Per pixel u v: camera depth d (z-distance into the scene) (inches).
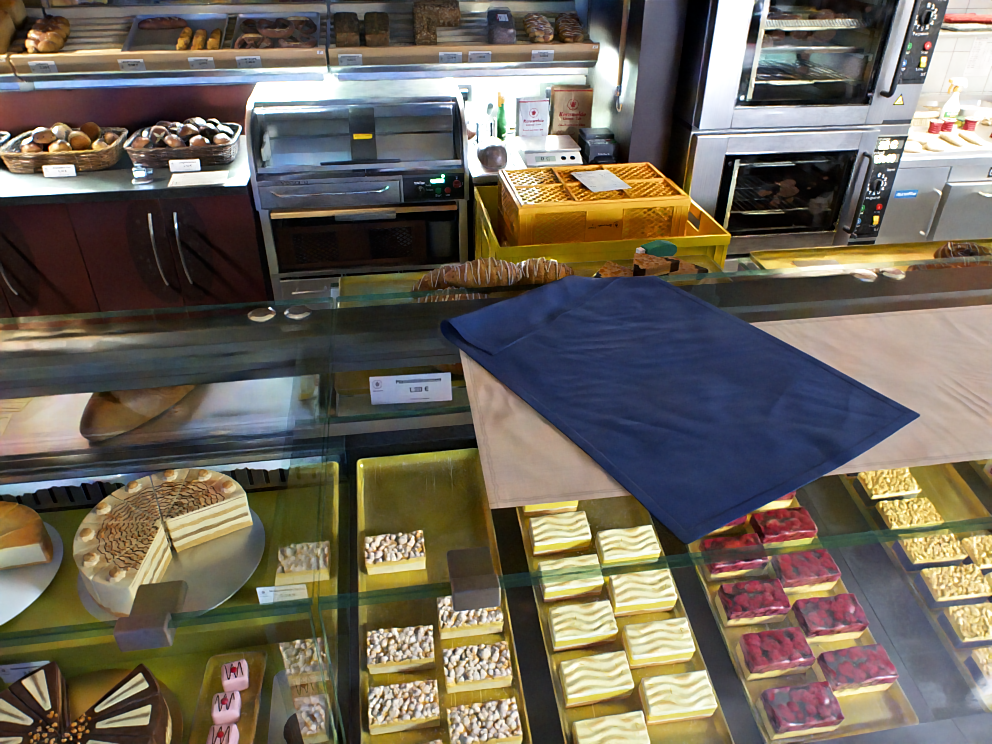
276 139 117.26
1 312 113.89
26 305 113.92
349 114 112.16
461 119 112.26
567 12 124.84
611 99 121.16
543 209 94.56
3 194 104.66
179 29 113.14
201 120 118.90
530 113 121.82
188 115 128.42
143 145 115.25
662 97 110.54
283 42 109.18
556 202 95.02
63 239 109.34
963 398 29.92
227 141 116.94
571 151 117.25
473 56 112.29
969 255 55.85
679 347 33.05
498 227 110.96
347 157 117.15
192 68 107.27
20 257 109.77
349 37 108.94
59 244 109.65
